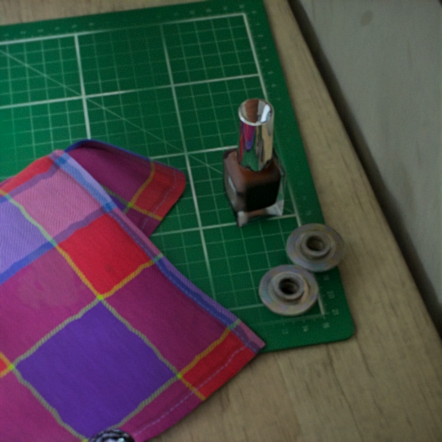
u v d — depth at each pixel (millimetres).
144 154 571
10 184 531
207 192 556
